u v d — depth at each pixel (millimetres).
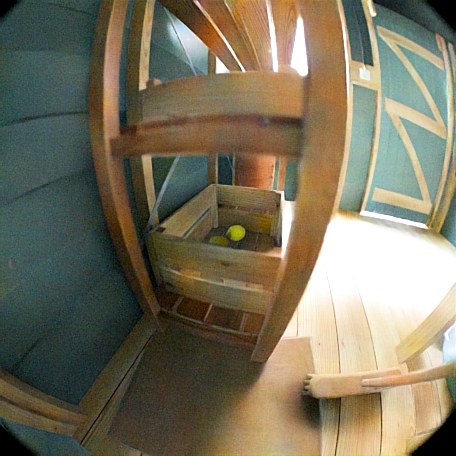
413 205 1016
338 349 370
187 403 268
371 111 894
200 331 382
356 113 957
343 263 730
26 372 99
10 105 87
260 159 854
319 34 89
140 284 351
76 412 140
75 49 143
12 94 82
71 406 149
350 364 312
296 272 216
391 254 742
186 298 458
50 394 125
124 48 243
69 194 246
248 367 364
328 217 173
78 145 243
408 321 356
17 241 148
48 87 137
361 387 189
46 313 191
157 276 556
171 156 565
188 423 218
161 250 400
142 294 369
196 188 812
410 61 467
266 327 289
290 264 213
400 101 725
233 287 383
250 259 334
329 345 389
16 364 88
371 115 909
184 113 262
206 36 408
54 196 214
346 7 456
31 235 175
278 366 358
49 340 179
